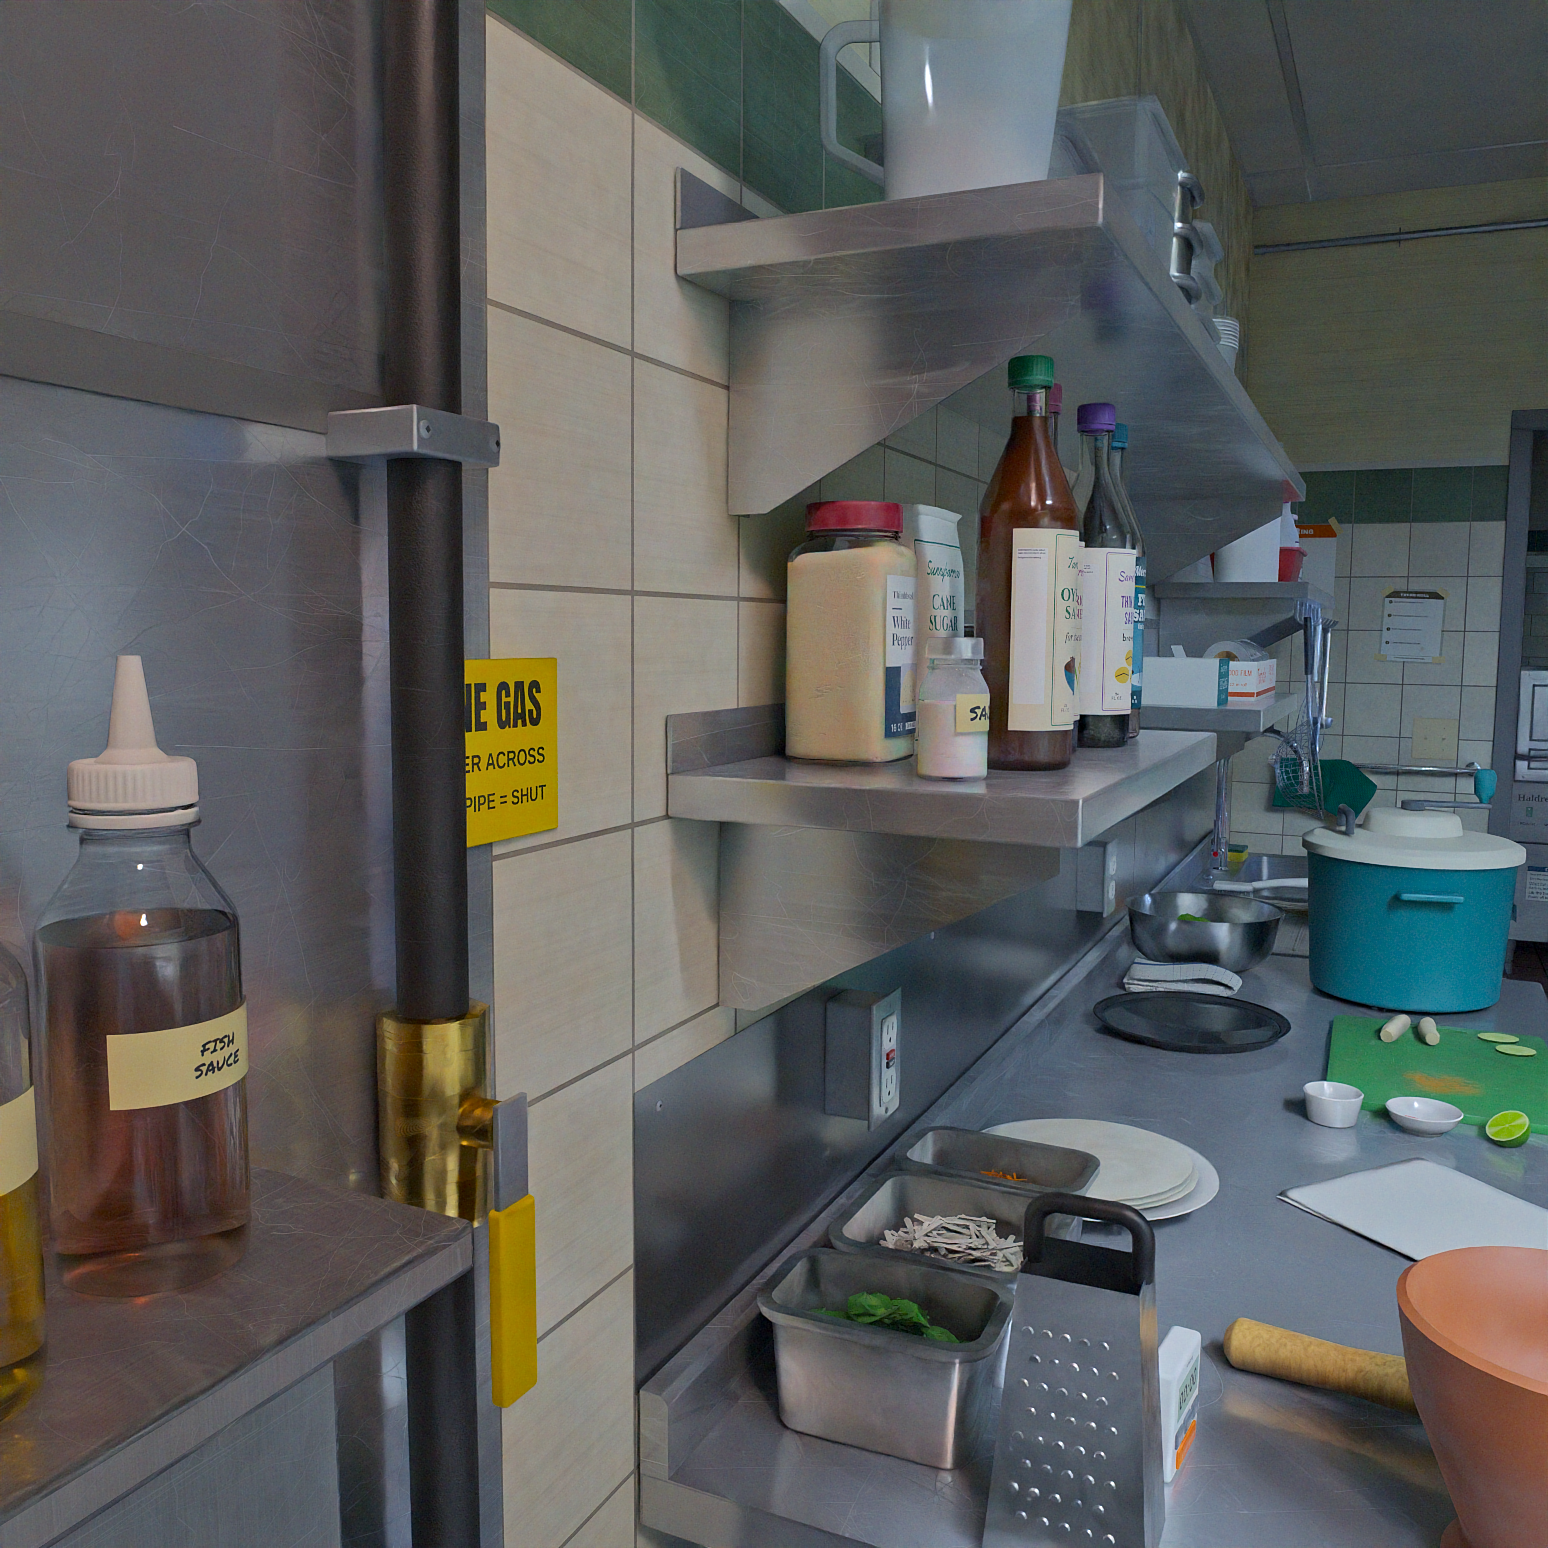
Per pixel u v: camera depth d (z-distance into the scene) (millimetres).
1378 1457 928
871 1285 1008
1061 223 766
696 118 896
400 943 605
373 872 621
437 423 570
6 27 437
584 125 778
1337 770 3749
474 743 709
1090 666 1123
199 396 516
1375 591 3734
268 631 556
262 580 552
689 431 910
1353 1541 840
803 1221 1158
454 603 593
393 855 633
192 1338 402
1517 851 2015
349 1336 430
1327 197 3671
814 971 953
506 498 730
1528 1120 1497
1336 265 3704
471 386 698
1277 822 3902
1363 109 3046
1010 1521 824
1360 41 2693
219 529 530
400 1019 602
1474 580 3624
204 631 526
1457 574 3641
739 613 991
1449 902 1954
